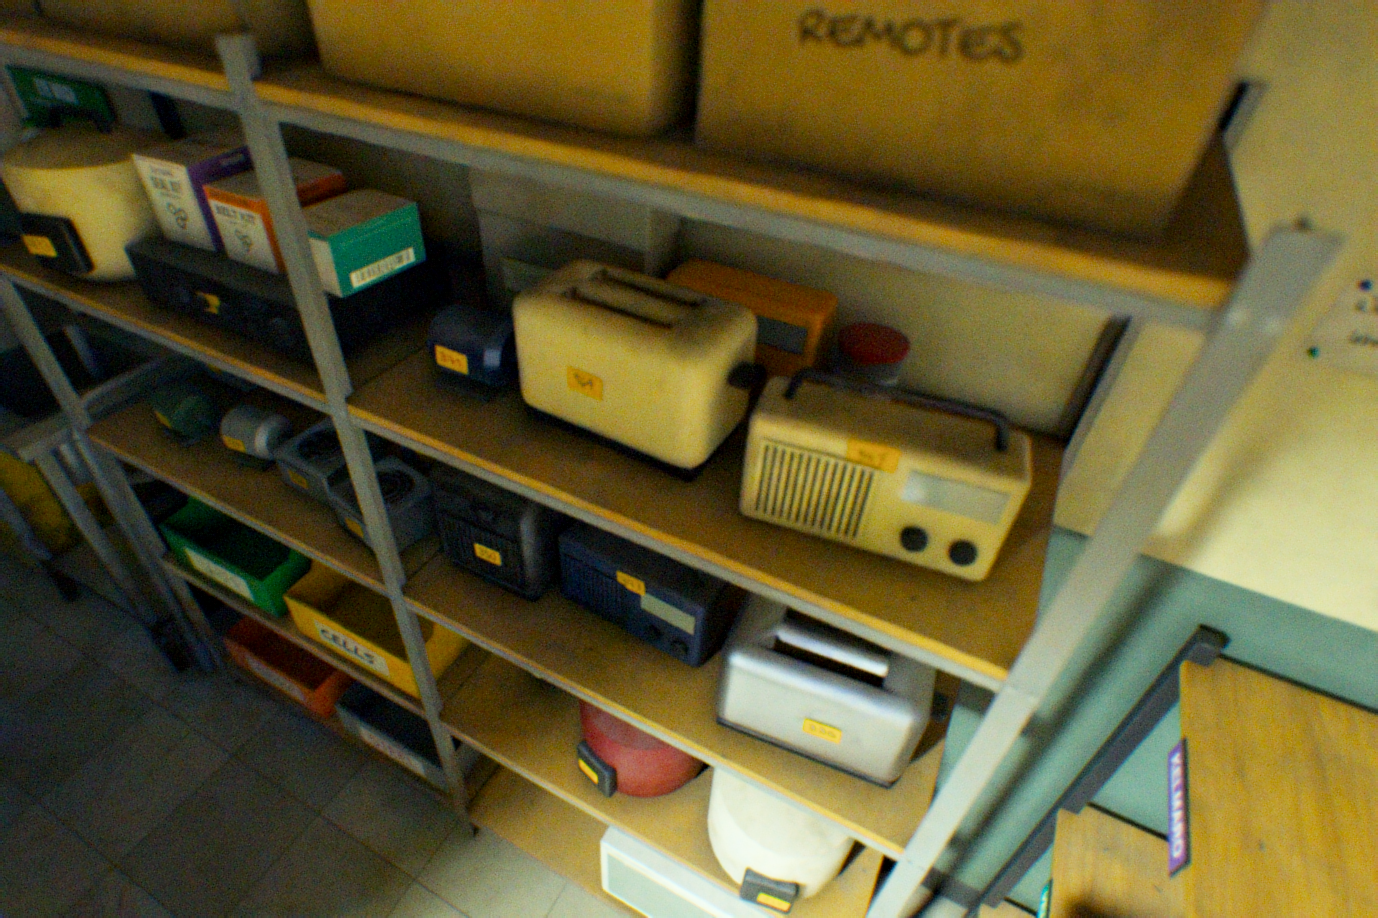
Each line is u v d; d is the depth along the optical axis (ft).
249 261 3.565
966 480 2.323
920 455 2.346
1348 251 2.459
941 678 3.812
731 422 2.981
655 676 3.763
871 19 1.657
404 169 4.279
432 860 5.957
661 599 3.605
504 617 4.019
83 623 7.631
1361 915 2.598
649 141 2.059
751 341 2.839
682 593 3.558
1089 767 4.161
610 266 3.073
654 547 2.787
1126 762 4.175
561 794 4.652
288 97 2.390
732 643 3.226
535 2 1.996
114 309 3.858
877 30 1.663
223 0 2.551
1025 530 2.793
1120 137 1.535
